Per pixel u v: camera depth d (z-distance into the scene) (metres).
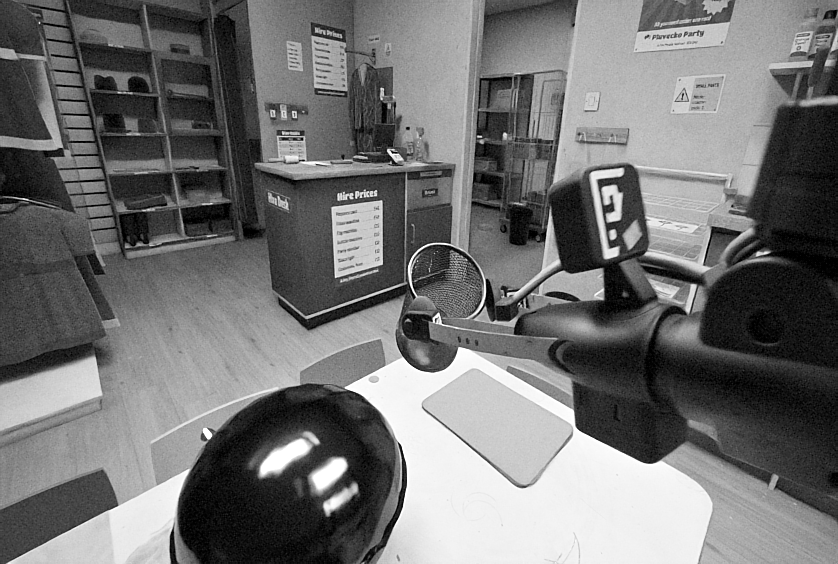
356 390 0.962
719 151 1.880
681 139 1.986
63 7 3.188
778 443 0.143
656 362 0.180
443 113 3.163
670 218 2.061
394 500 0.525
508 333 0.281
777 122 0.135
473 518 0.659
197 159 4.163
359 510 0.470
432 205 3.120
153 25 3.634
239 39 4.182
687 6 1.862
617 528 0.652
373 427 0.564
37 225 1.762
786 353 0.138
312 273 2.452
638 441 0.195
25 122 1.660
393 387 0.978
